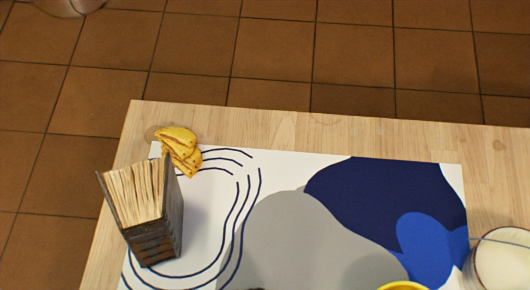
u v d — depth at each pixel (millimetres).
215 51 2186
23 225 1818
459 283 790
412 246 818
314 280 793
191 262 807
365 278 794
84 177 1905
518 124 2006
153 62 2159
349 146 906
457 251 814
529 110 2037
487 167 885
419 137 914
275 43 2205
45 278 1728
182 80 2114
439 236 826
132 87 2098
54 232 1805
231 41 2212
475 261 724
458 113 2032
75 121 2022
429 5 2304
